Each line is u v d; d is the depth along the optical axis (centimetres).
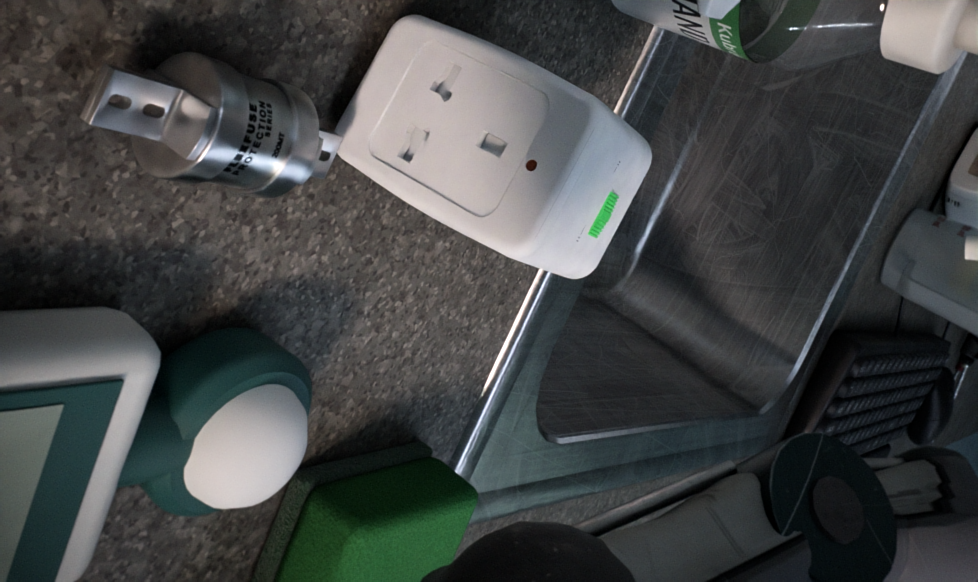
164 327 25.2
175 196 23.9
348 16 25.8
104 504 22.6
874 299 87.1
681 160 82.1
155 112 20.9
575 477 49.3
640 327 77.3
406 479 33.7
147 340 22.3
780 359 75.8
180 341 25.8
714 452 66.1
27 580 21.5
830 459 10.7
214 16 22.7
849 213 75.4
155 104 20.5
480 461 40.9
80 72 20.7
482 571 8.6
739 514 10.0
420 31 26.2
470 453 39.6
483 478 41.7
